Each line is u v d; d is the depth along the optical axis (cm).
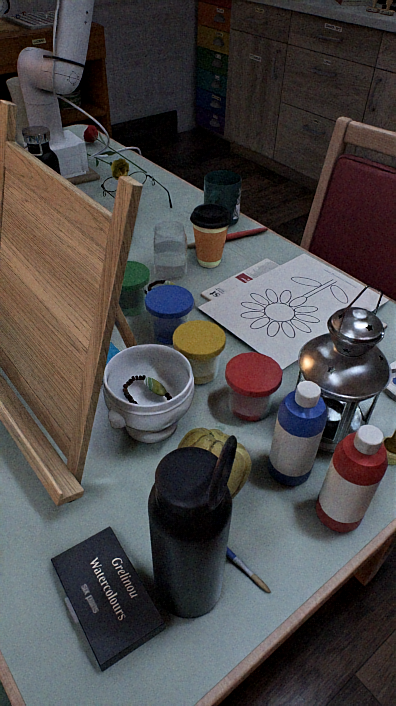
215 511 41.7
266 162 319.6
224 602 55.3
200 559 44.5
